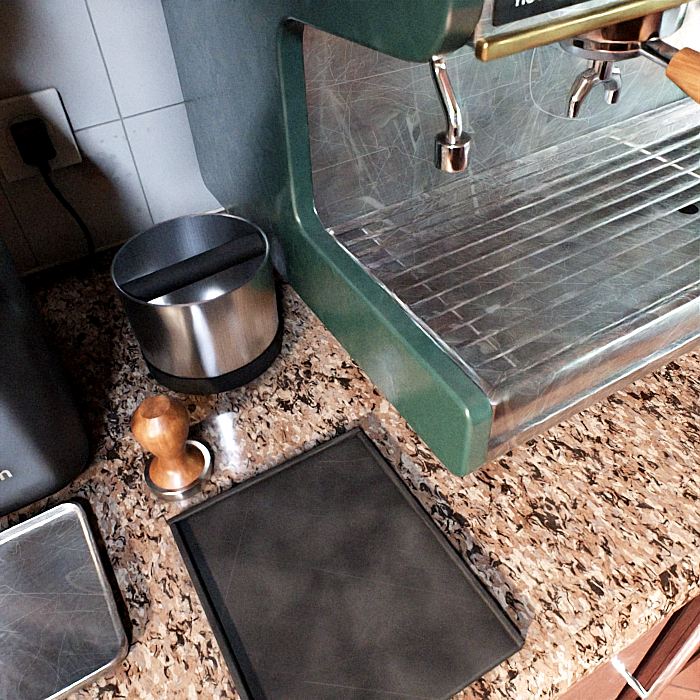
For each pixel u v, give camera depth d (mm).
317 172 554
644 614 446
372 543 483
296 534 493
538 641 430
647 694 762
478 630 432
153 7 683
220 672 427
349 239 598
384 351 485
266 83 491
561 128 677
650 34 424
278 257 636
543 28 308
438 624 436
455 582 457
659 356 509
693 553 469
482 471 532
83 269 774
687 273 574
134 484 544
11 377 447
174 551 495
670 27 427
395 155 586
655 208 655
